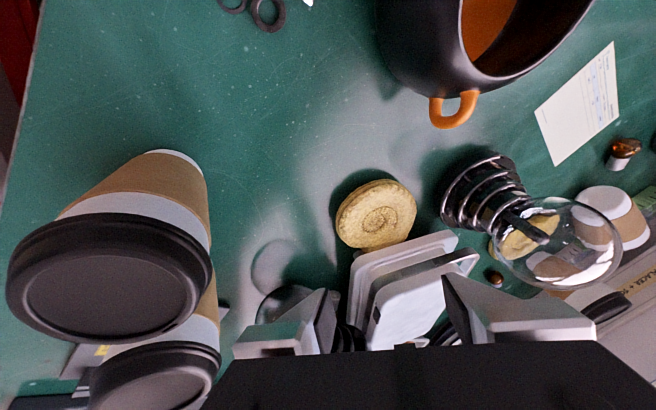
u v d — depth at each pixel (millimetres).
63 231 87
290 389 59
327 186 228
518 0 172
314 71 172
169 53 144
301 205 231
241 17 145
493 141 256
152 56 143
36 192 165
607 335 467
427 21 125
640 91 277
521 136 264
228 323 296
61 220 89
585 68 237
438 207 264
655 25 234
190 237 107
